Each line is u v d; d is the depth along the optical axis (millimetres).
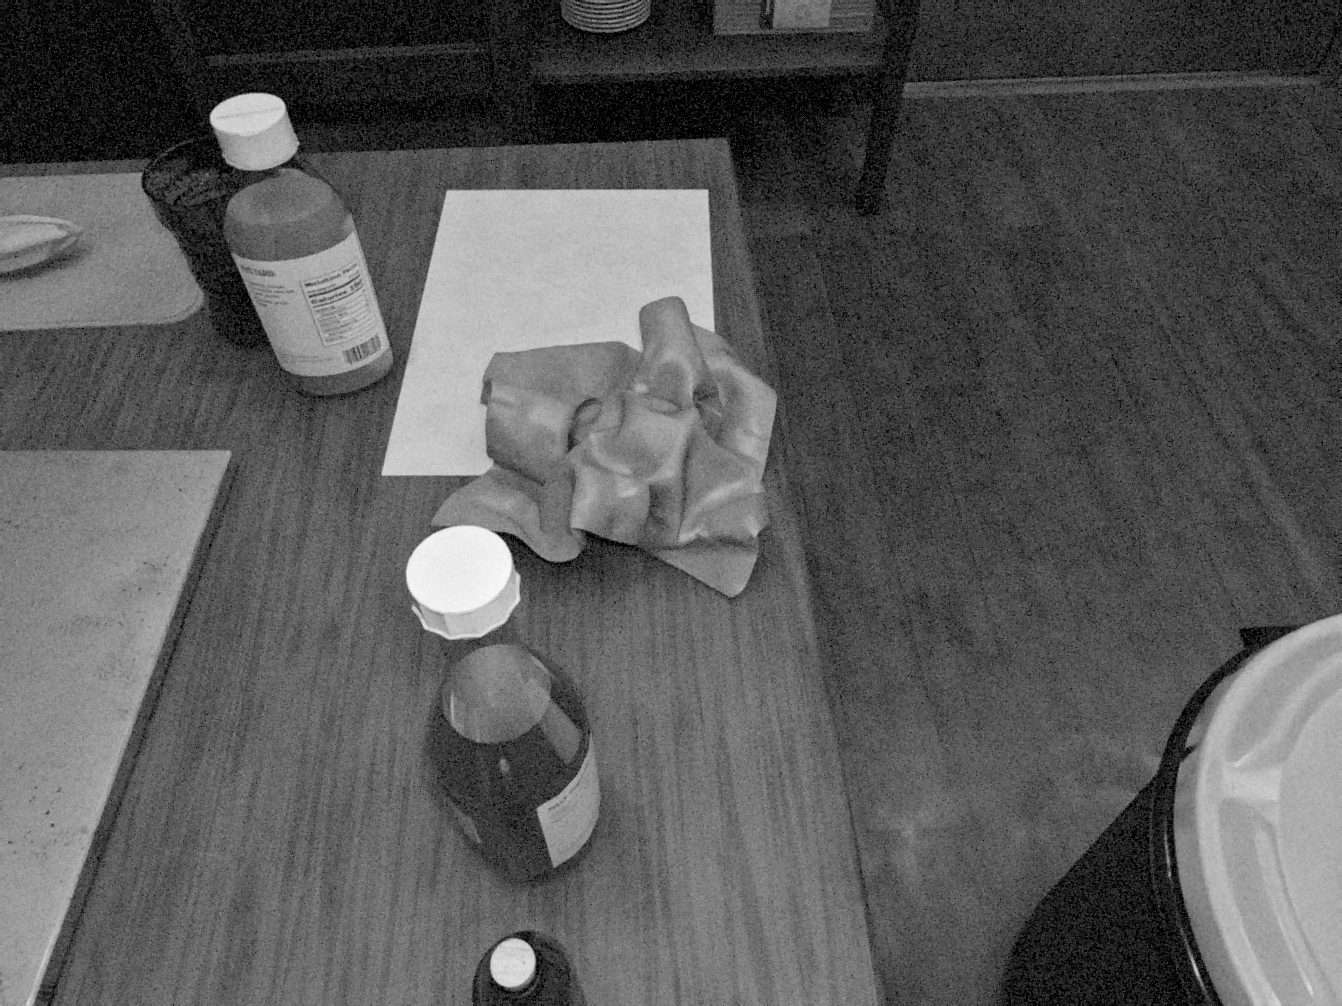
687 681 514
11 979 412
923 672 1355
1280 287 1857
